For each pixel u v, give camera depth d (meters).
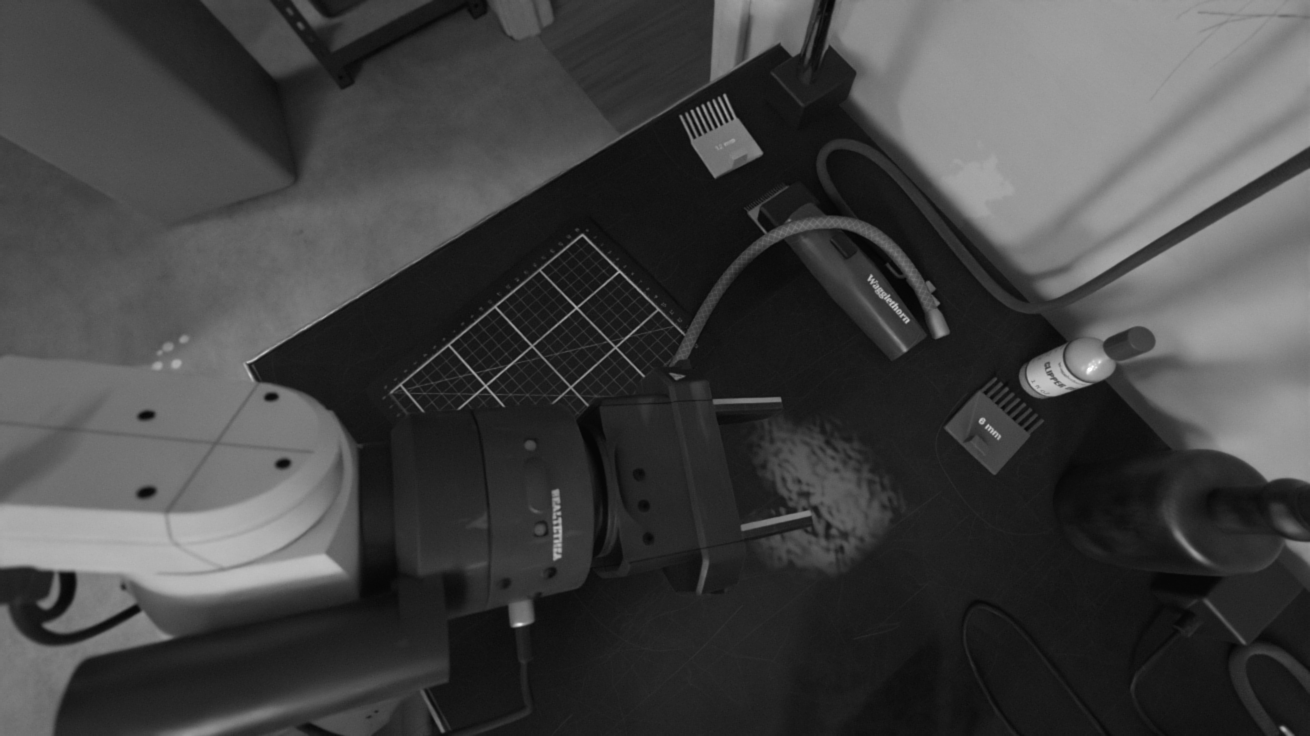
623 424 0.260
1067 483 0.412
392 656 0.176
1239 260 0.352
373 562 0.194
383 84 1.470
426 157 1.409
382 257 1.332
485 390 0.442
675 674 0.389
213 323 1.283
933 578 0.408
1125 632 0.399
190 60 1.108
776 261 0.478
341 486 0.193
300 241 1.342
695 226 0.487
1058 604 0.404
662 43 1.515
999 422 0.436
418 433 0.209
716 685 0.388
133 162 1.161
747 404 0.314
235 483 0.159
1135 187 0.379
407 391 0.442
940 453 0.433
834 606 0.402
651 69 1.490
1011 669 0.392
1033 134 0.419
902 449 0.434
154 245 1.336
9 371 0.163
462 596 0.204
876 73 0.513
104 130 1.080
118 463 0.153
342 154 1.410
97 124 1.065
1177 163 0.349
